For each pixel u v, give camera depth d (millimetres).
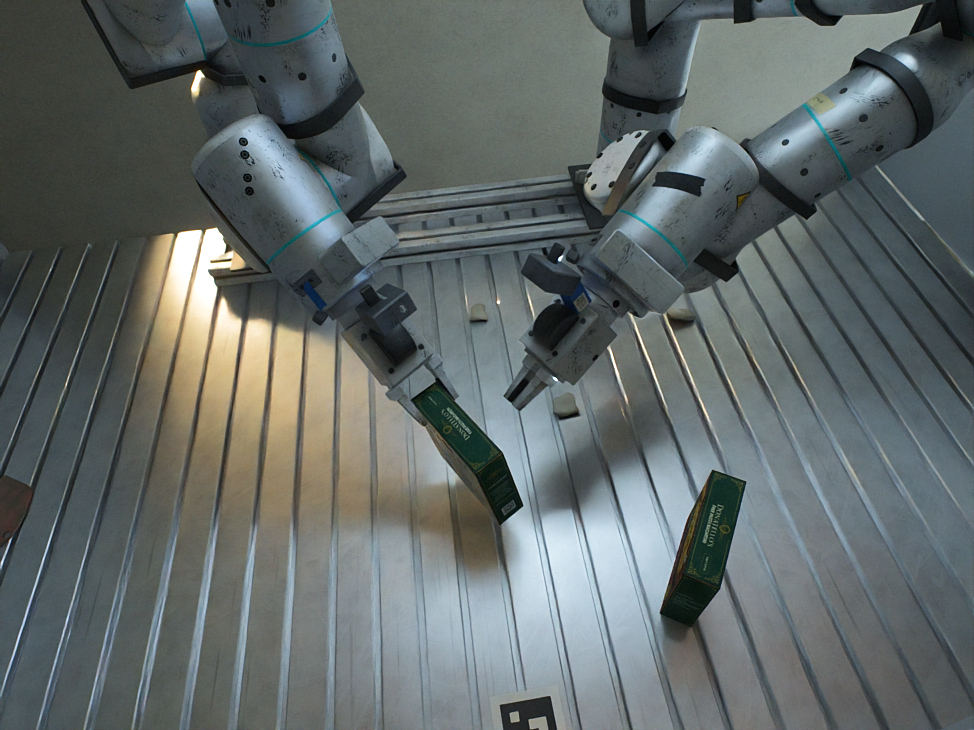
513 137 1809
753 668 680
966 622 700
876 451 845
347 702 677
